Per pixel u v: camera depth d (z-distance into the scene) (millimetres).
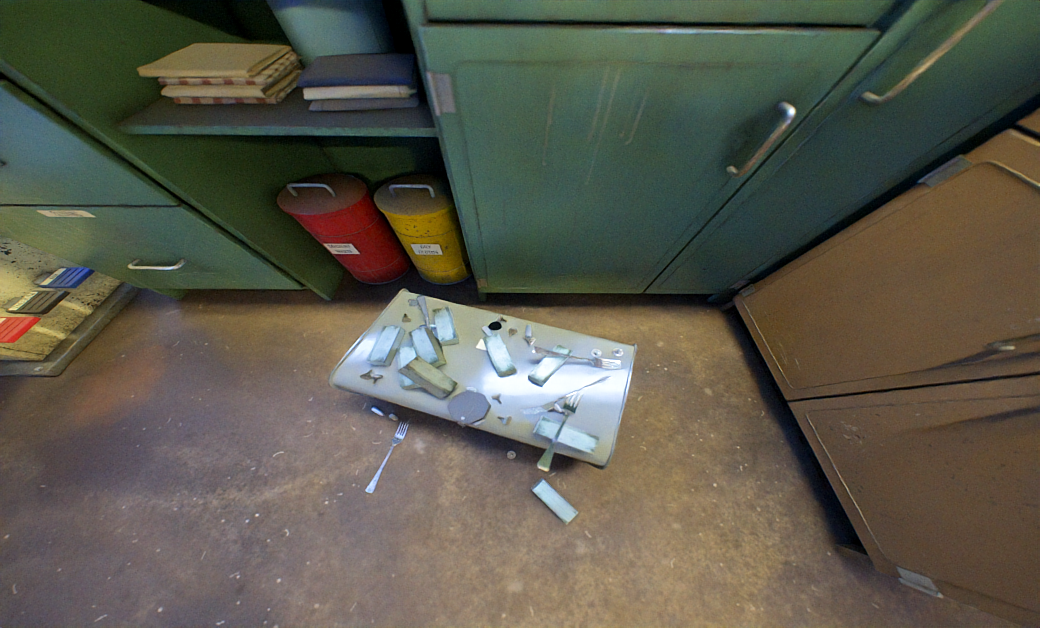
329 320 920
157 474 672
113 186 496
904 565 485
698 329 911
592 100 365
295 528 617
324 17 494
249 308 944
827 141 416
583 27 301
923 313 465
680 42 311
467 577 575
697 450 711
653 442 720
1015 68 332
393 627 534
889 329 507
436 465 687
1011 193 384
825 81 345
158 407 760
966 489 420
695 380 814
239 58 457
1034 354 366
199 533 611
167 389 788
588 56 323
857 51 318
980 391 408
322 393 785
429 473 678
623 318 933
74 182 489
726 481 673
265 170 701
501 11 300
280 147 745
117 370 818
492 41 310
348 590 563
